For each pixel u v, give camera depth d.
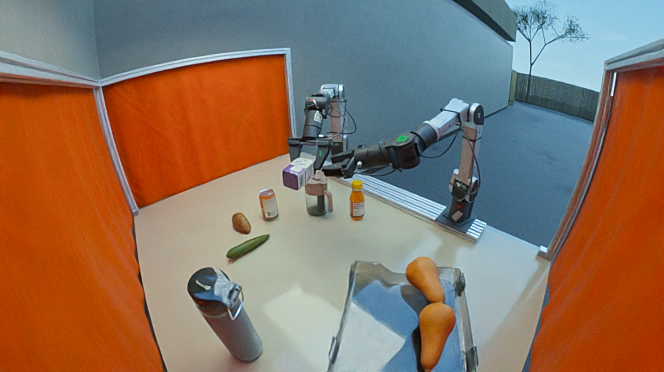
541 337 0.372
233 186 1.208
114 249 0.481
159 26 1.196
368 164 0.607
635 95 0.234
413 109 3.616
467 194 0.745
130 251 0.640
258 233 0.869
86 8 0.669
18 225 0.134
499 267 0.649
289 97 1.425
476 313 0.522
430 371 0.298
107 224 0.521
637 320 0.110
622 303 0.152
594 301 0.234
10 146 0.136
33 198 0.175
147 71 0.829
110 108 0.785
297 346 0.486
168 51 1.316
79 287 0.231
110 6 0.895
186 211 1.001
